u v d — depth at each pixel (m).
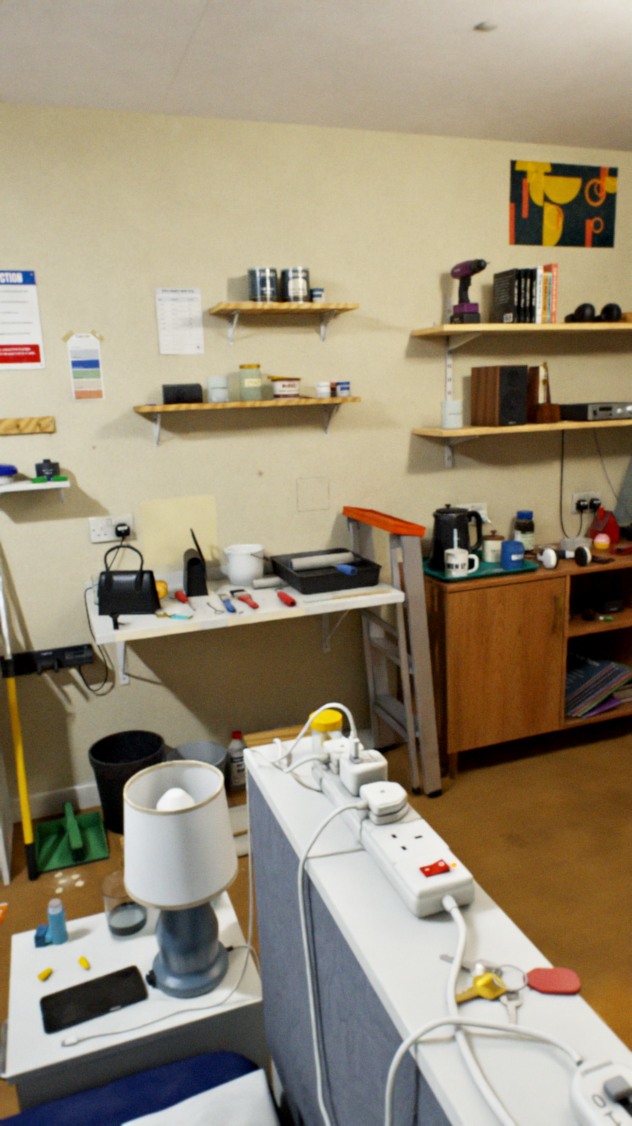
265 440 2.685
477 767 2.914
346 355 2.721
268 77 2.108
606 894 2.165
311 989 0.805
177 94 2.202
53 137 2.265
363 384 2.766
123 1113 0.975
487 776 2.844
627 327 2.807
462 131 2.626
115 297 2.419
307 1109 0.921
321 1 1.701
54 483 2.323
